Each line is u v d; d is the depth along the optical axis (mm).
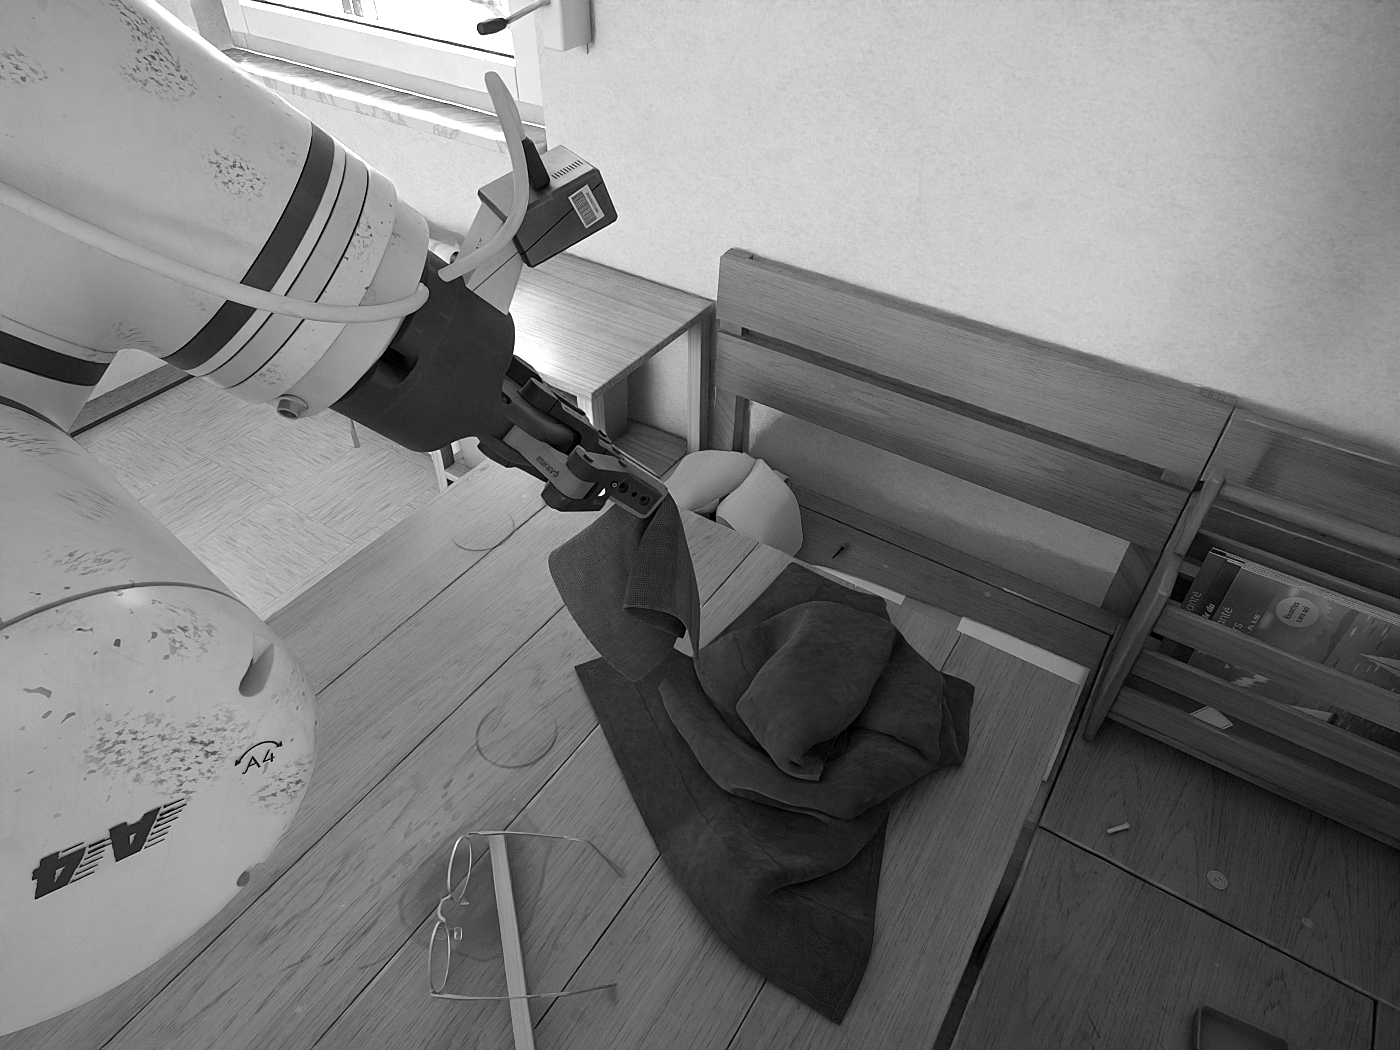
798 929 718
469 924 748
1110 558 1426
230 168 267
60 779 160
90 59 241
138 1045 676
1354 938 1039
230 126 268
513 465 398
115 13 249
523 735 889
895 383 1466
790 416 1633
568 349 1442
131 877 183
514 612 1013
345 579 1047
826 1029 693
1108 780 1191
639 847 803
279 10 1871
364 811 824
